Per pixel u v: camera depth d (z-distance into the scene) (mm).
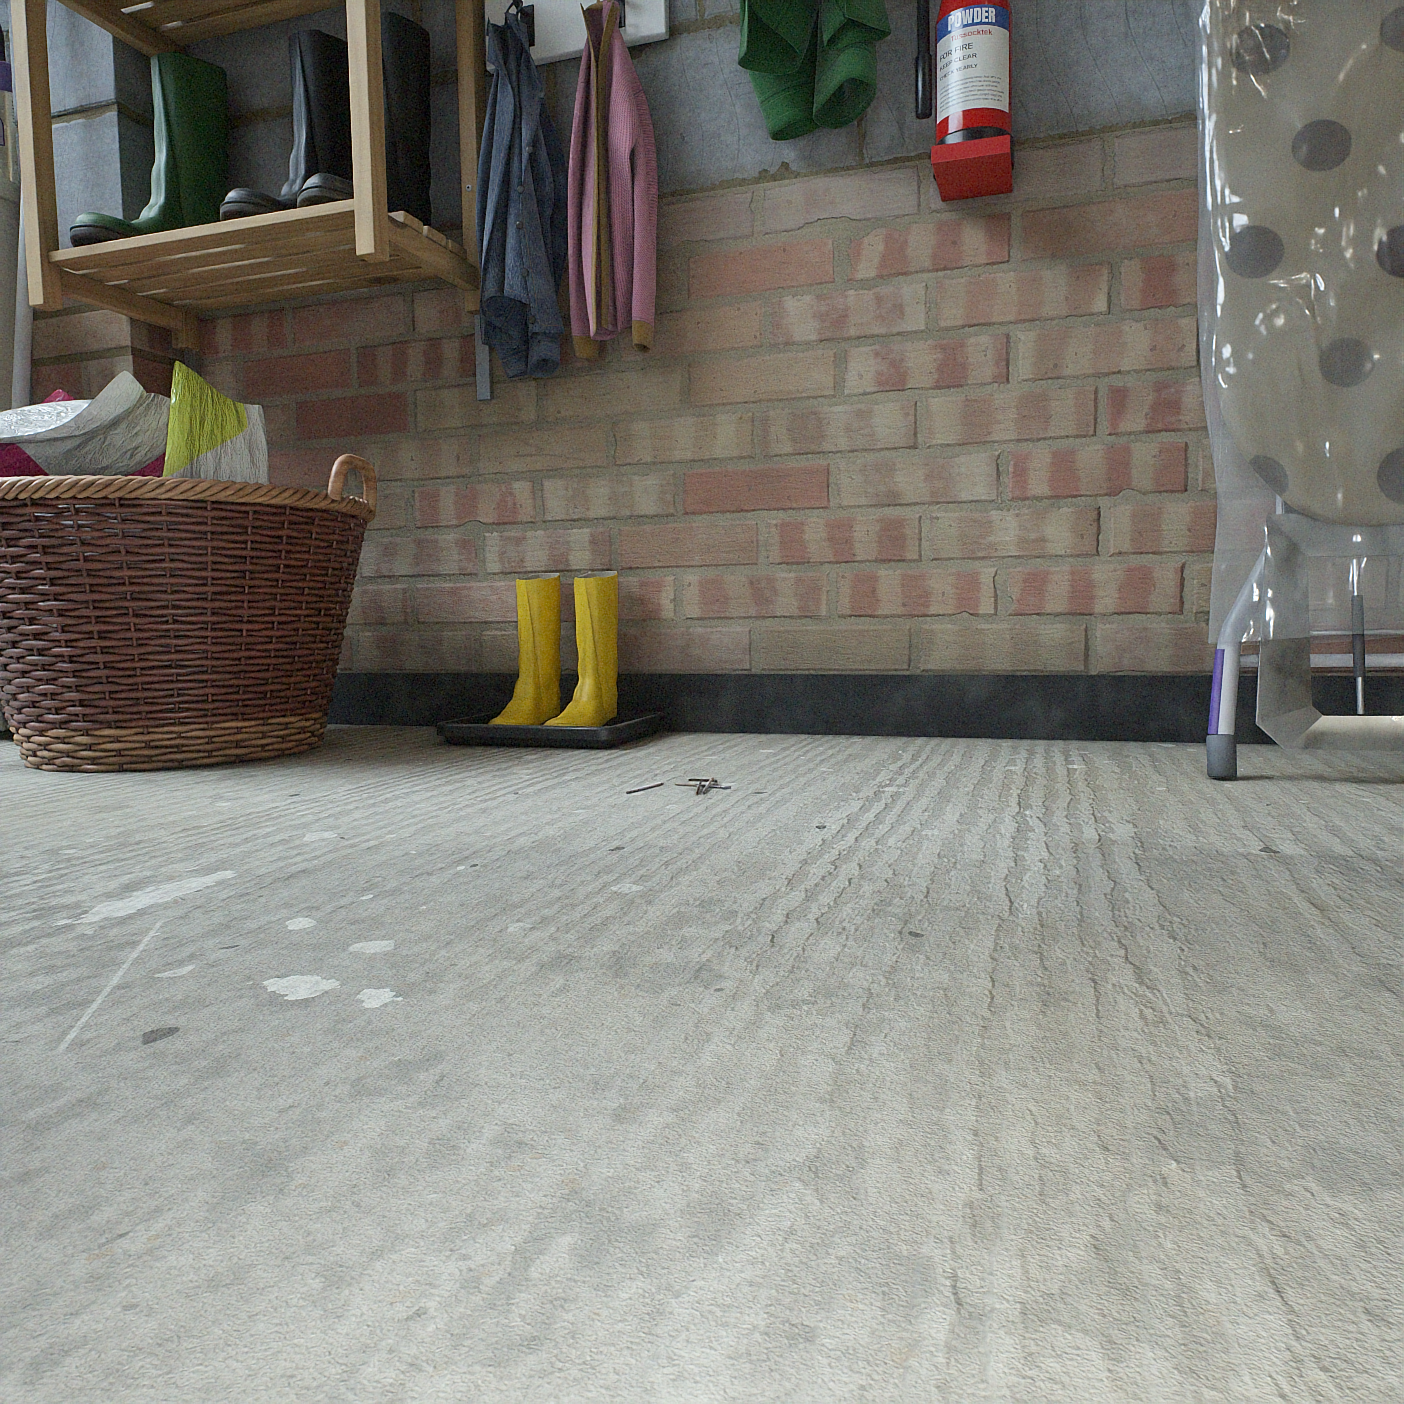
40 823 892
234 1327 251
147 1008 460
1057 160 1287
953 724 1388
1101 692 1326
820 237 1387
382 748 1373
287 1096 373
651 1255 277
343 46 1495
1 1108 366
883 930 557
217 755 1229
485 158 1421
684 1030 428
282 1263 276
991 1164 320
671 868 701
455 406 1581
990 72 1201
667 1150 332
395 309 1598
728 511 1461
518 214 1412
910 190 1345
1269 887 628
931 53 1322
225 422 1203
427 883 671
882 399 1380
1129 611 1308
